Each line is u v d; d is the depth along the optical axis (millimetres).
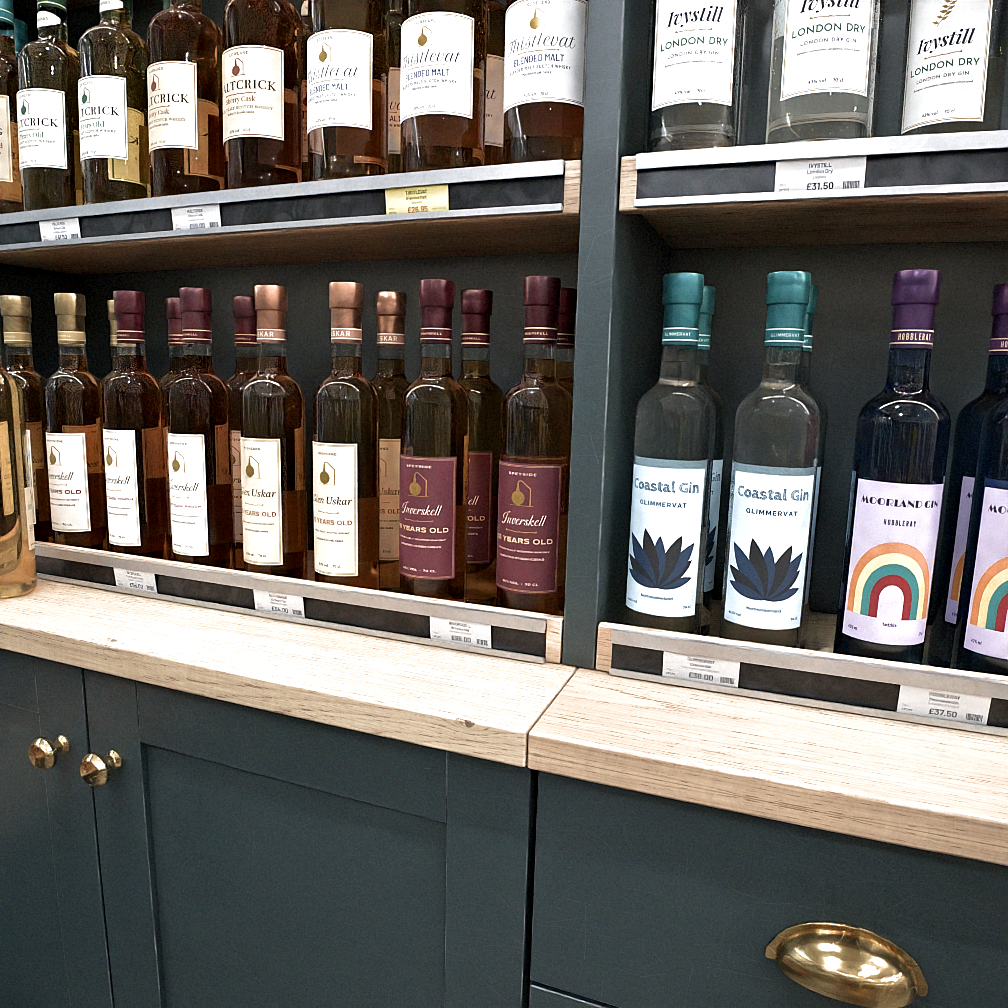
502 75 736
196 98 764
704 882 533
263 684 630
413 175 658
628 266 661
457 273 957
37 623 745
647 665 646
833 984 482
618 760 523
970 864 466
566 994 591
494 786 585
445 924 622
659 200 586
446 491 728
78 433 900
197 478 831
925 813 453
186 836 731
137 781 734
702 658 624
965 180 515
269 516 802
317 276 1032
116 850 761
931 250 764
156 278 1135
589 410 633
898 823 460
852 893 496
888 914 489
